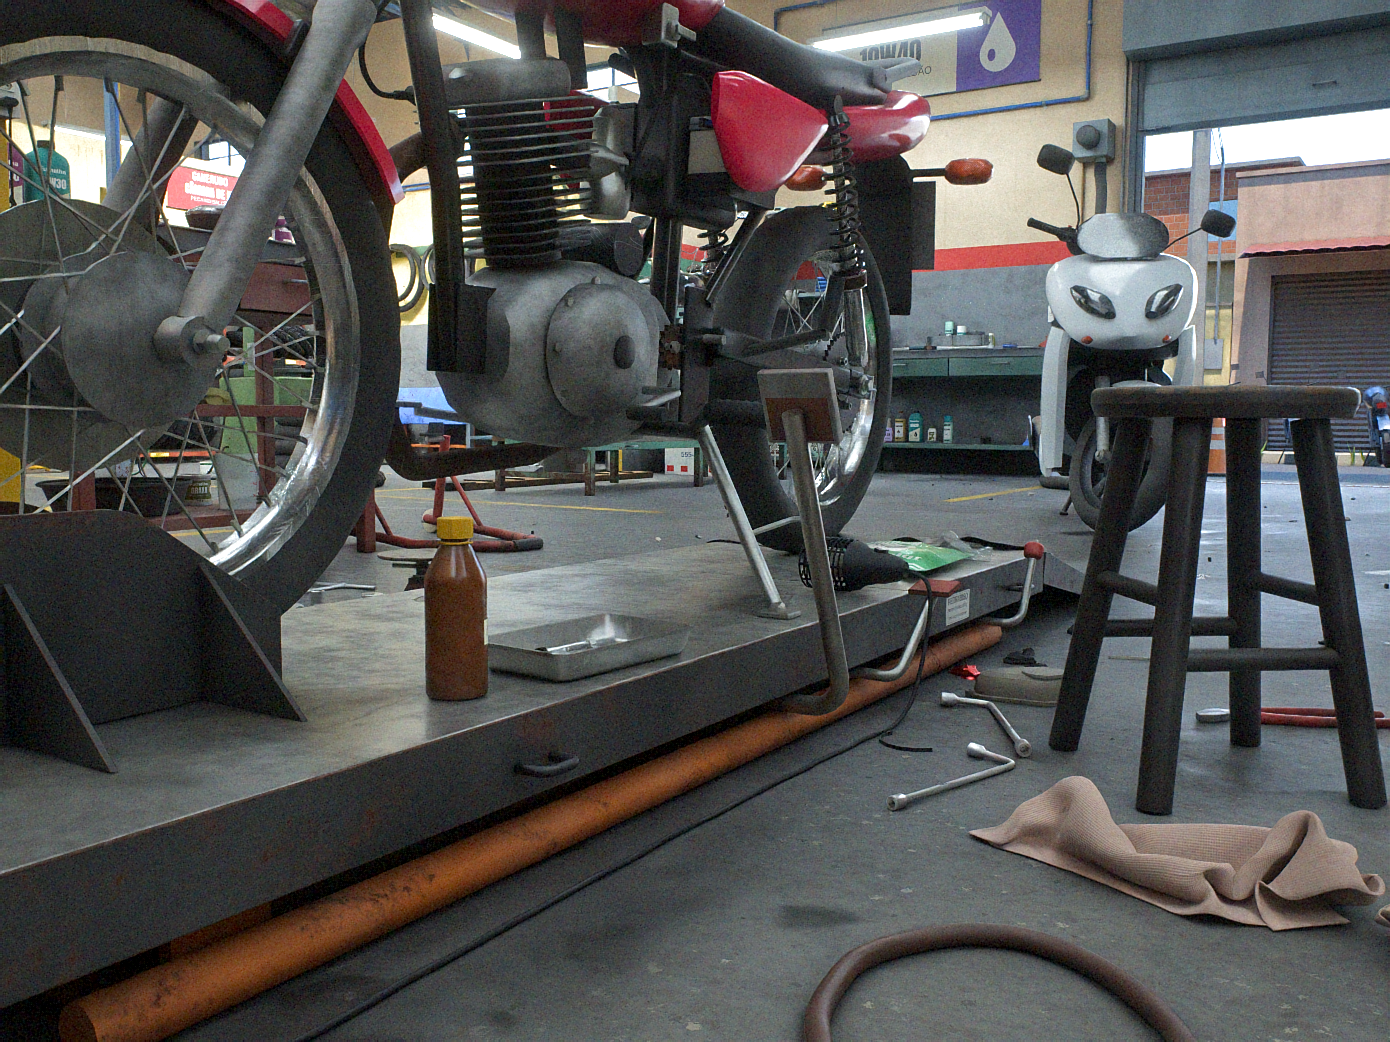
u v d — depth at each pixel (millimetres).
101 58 959
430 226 11636
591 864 1051
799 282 9516
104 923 682
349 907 861
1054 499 5928
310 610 1493
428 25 1260
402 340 11948
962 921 936
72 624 910
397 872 915
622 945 890
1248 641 1409
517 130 1364
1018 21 8434
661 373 1651
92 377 966
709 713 1235
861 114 1910
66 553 904
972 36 8619
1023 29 8419
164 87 1019
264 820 773
